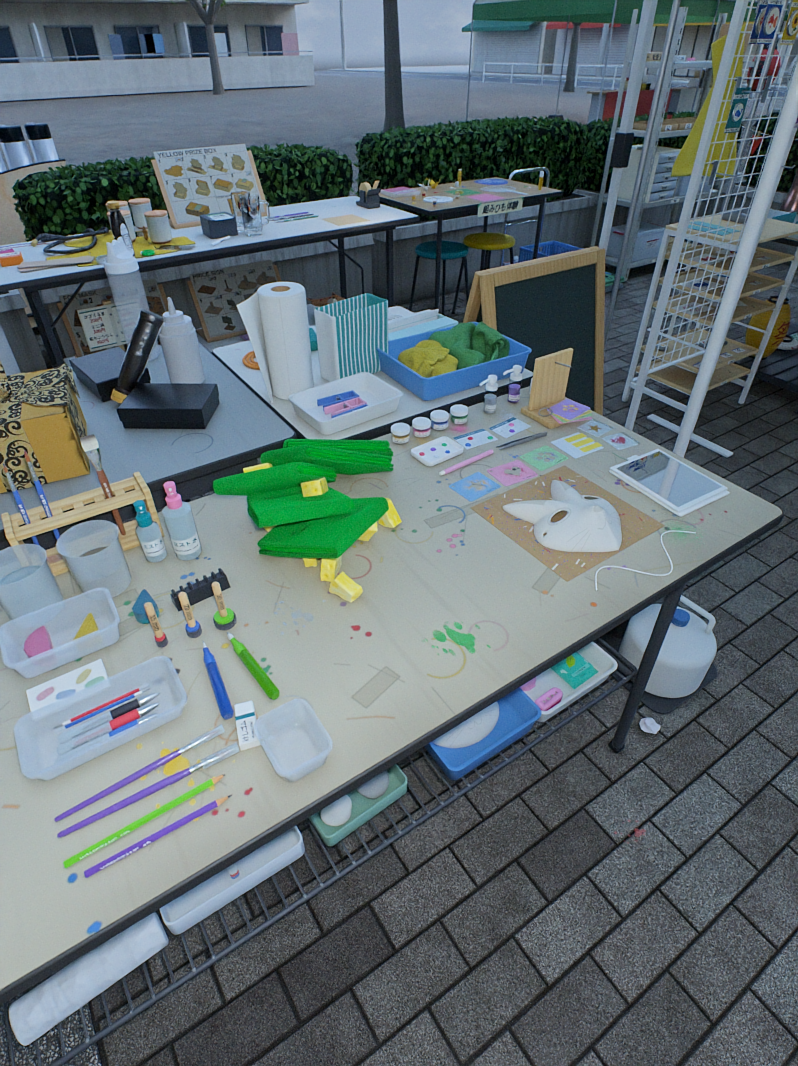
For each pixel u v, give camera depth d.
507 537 0.956
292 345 1.254
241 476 0.849
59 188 2.654
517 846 1.257
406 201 3.030
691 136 2.198
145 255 2.265
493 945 1.117
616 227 4.252
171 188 2.595
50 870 0.572
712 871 1.212
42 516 0.874
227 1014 1.039
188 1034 1.017
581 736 1.456
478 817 1.306
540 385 1.230
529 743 1.134
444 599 0.851
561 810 1.315
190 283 2.799
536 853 1.245
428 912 1.162
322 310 1.335
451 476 1.092
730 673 1.596
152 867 0.575
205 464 1.059
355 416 1.218
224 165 2.690
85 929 0.533
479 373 1.344
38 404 0.978
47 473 1.005
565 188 4.198
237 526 0.984
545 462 1.124
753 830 1.275
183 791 0.634
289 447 0.923
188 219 2.641
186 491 1.097
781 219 2.505
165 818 0.612
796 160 4.307
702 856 1.235
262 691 0.732
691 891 1.184
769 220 2.400
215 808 0.619
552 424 1.215
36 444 0.970
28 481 0.998
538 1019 1.029
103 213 2.775
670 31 1.900
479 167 3.738
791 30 1.588
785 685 1.564
